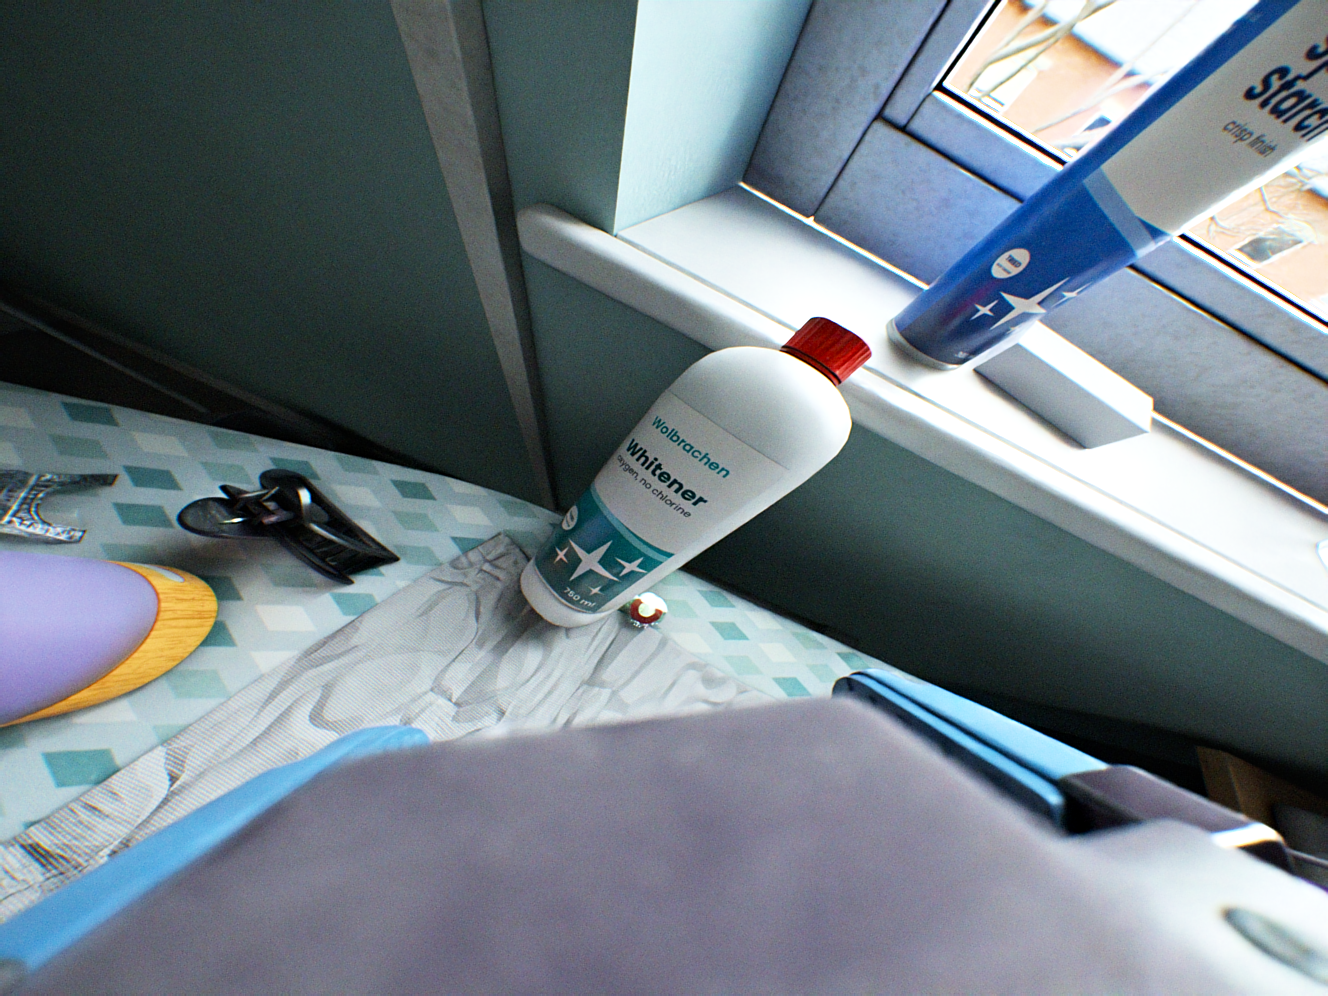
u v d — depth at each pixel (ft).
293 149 0.634
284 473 0.687
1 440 0.643
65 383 3.028
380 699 0.626
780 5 0.496
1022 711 2.436
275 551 0.684
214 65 0.551
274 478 0.576
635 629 0.807
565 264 0.545
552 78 0.407
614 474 0.538
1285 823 1.258
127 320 2.419
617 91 0.395
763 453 0.431
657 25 0.365
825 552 1.316
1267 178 0.362
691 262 0.566
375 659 0.649
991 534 0.839
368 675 0.636
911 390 0.586
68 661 0.427
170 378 3.285
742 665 0.845
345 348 1.362
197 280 1.332
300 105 0.555
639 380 0.837
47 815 0.478
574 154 0.467
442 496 0.825
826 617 2.216
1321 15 0.278
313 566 0.608
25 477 0.575
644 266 0.521
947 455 0.588
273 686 0.594
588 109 0.419
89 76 0.666
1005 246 0.477
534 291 0.714
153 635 0.509
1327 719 0.991
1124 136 0.373
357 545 0.643
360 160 0.601
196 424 0.750
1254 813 1.287
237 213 0.866
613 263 0.518
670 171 0.551
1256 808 1.300
